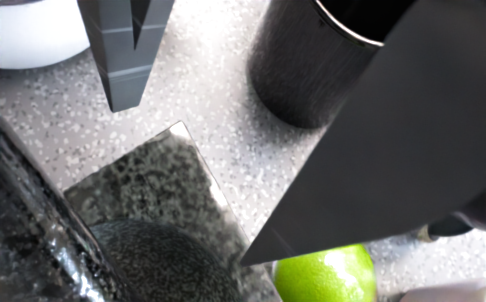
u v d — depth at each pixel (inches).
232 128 10.90
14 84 9.76
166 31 11.20
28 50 8.68
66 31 8.82
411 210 2.33
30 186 4.77
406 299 10.37
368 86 2.20
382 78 2.11
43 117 9.72
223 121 10.89
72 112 9.93
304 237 3.23
